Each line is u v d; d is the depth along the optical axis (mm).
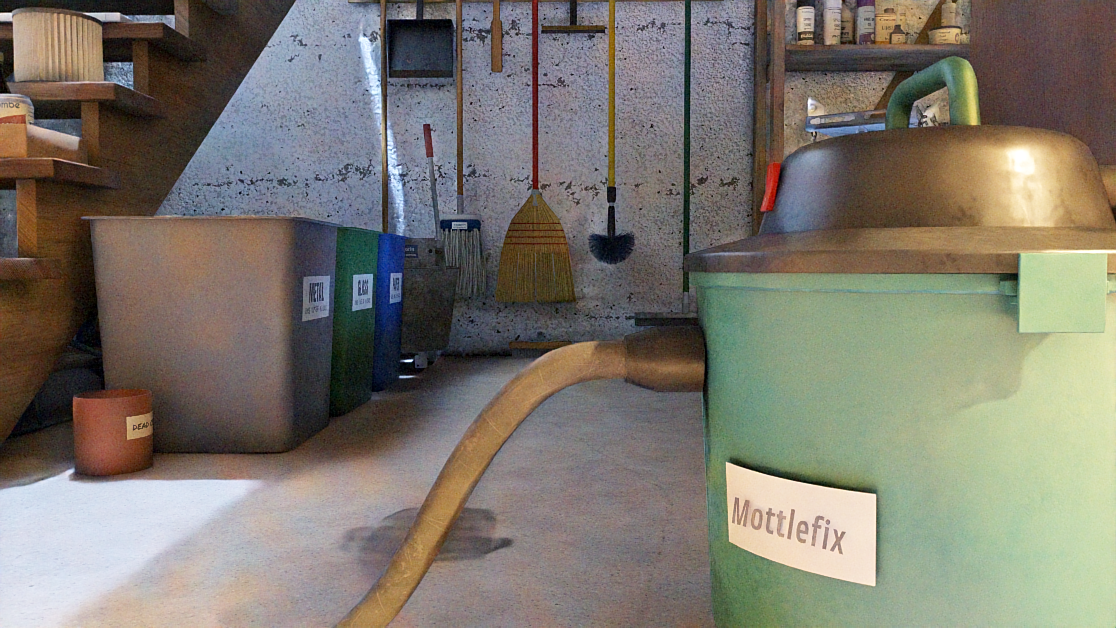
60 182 1759
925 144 600
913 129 615
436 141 3583
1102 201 615
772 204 696
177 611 938
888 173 606
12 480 1514
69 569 1068
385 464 1636
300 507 1343
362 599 751
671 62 3543
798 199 659
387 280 2581
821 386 582
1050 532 544
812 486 587
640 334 704
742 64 3540
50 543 1169
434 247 3038
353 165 3589
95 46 1998
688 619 916
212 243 1692
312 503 1366
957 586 553
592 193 3577
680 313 3527
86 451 1548
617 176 3578
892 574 566
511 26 3556
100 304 1707
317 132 3586
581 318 3601
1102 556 552
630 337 705
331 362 2137
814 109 2483
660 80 3549
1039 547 545
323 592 993
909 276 540
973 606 552
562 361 700
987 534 546
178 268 1696
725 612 688
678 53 3541
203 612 935
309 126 3587
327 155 3589
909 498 558
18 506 1350
